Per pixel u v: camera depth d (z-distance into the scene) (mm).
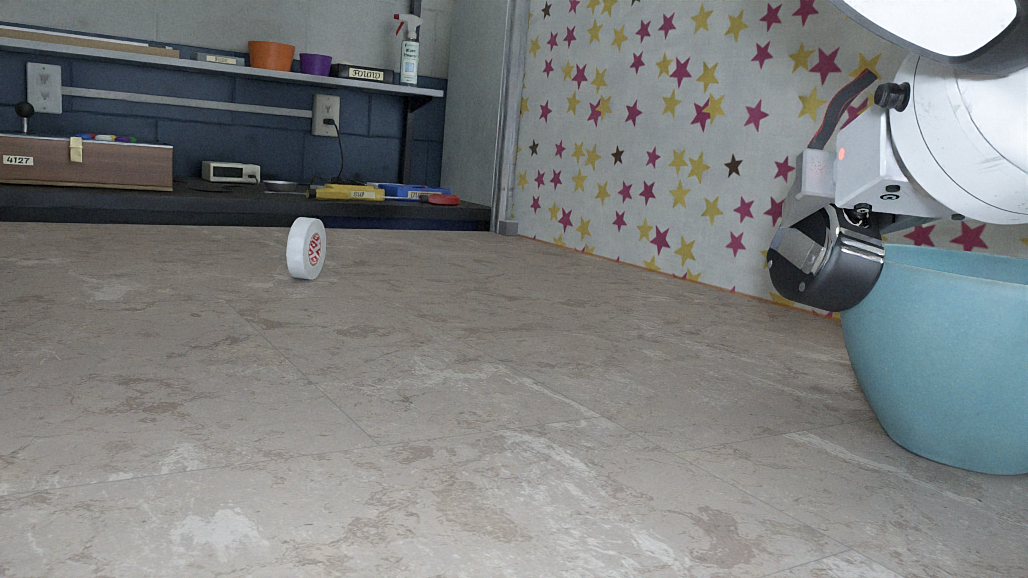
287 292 825
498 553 337
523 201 1503
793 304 985
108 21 2036
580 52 1343
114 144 1629
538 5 1446
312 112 2322
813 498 422
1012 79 252
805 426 539
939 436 472
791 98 981
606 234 1294
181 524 338
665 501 402
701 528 376
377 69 2216
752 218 1037
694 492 416
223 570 306
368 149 2445
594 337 745
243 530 337
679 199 1150
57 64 2000
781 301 1000
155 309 704
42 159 1577
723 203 1079
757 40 1023
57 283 773
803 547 366
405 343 664
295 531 340
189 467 393
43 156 1576
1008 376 429
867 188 362
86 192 1558
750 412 560
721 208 1082
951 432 464
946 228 821
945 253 582
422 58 2473
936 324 442
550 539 353
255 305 754
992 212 306
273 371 557
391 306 802
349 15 2335
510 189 1527
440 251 1223
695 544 360
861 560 358
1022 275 562
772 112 1006
